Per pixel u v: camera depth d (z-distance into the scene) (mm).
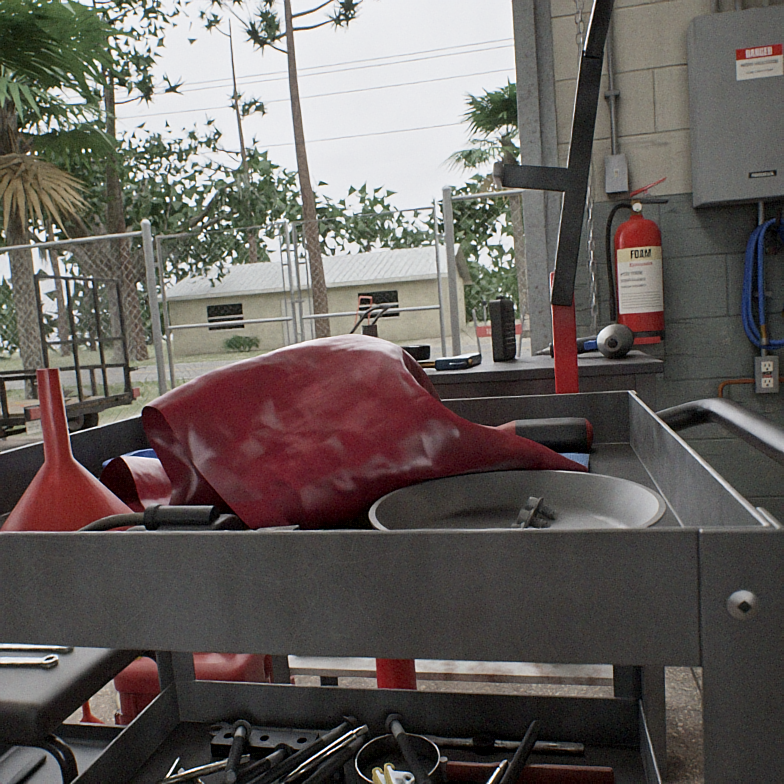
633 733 701
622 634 265
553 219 2343
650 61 2227
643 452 576
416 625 282
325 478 416
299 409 452
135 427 754
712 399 588
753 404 2289
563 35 2271
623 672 699
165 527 351
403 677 1024
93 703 1702
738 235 2236
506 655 275
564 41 2273
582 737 713
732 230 2238
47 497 435
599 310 2353
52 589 316
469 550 273
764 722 255
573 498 410
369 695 756
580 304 2364
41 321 5013
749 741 257
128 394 6028
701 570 253
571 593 267
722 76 2086
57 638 319
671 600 260
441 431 409
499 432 421
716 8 2128
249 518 422
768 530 247
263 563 292
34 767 1281
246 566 294
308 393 457
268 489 427
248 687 786
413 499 408
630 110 2258
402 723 730
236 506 424
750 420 480
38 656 1085
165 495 527
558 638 270
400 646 284
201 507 353
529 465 429
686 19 2191
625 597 263
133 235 6151
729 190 2121
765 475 2307
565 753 696
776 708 253
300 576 290
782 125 2069
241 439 446
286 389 464
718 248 2253
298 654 294
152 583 305
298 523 418
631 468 566
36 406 5006
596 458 613
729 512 304
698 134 2128
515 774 630
